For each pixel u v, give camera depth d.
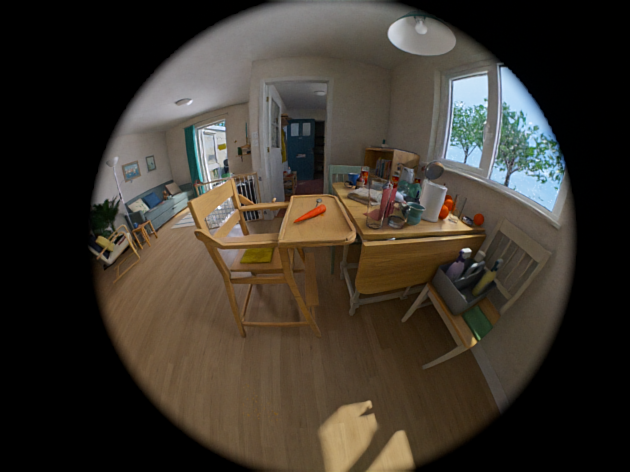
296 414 0.415
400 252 0.545
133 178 1.218
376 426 0.354
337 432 0.338
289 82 1.176
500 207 0.527
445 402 0.374
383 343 0.797
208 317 0.809
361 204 0.752
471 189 0.732
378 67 1.110
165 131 1.785
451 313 0.510
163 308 0.711
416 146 1.227
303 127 3.711
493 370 0.361
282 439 0.272
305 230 0.512
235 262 0.603
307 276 0.842
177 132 1.984
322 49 0.834
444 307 0.545
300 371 0.638
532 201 0.328
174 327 0.630
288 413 0.413
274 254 0.672
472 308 0.495
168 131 1.834
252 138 1.490
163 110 0.921
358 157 1.876
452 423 0.234
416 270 0.638
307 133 3.837
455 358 0.604
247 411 0.368
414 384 0.534
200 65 0.514
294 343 0.787
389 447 0.227
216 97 1.504
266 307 0.989
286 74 1.081
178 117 1.518
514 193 0.445
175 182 2.718
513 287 0.426
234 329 0.791
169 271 1.074
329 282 1.246
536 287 0.272
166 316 0.668
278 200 2.409
